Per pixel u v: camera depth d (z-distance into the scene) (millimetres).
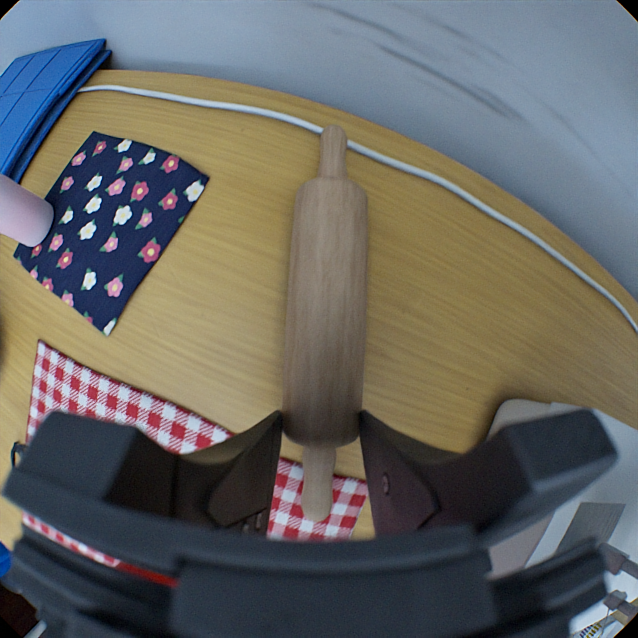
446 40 120
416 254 185
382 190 188
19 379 151
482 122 171
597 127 113
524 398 182
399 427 173
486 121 169
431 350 180
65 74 150
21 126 143
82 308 161
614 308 202
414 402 175
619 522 90
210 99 186
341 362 133
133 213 172
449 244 188
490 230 193
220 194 179
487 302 187
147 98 183
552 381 186
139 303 167
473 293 186
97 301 161
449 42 120
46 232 159
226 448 78
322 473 138
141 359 164
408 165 187
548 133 146
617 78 72
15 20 90
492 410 179
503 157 193
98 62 174
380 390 174
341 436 130
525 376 184
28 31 117
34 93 147
